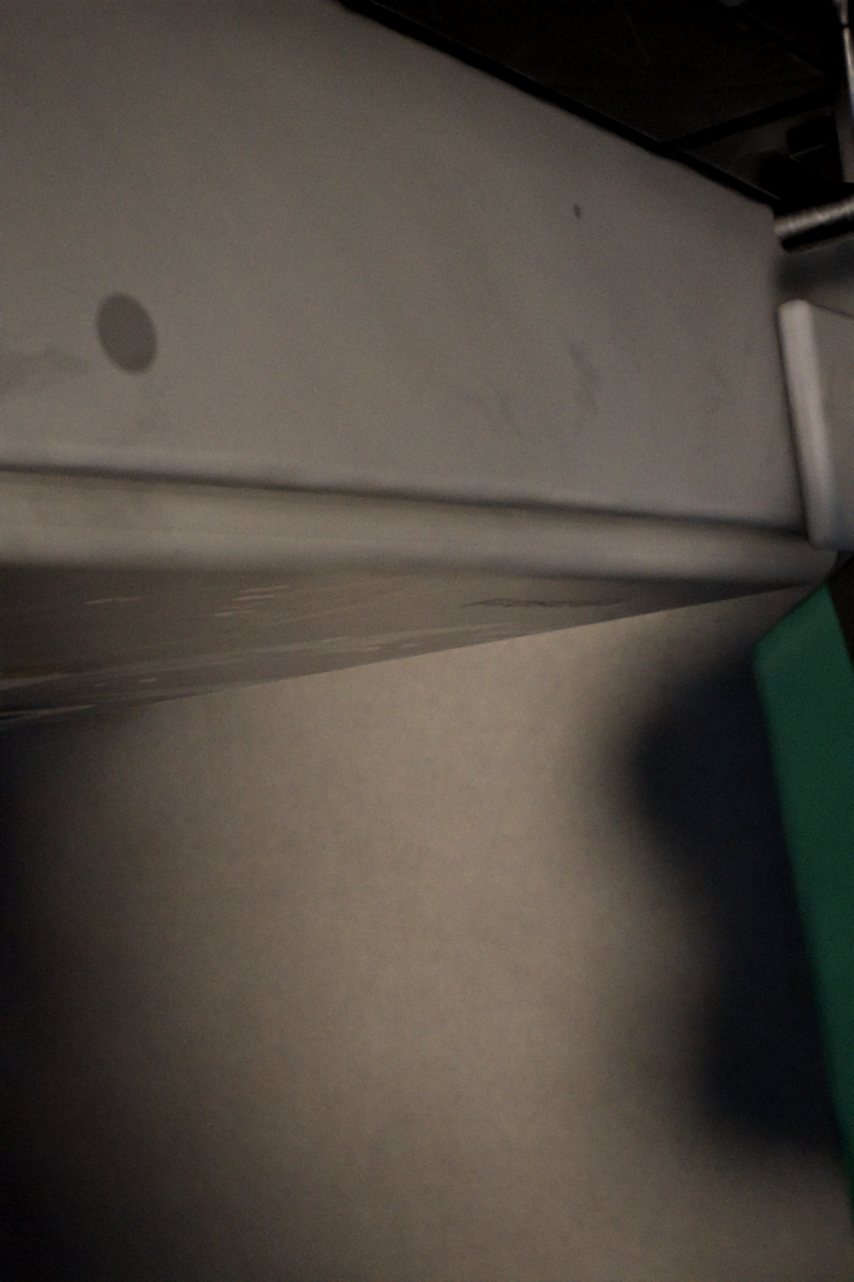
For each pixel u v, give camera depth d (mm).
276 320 341
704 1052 716
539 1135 762
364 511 380
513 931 770
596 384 431
